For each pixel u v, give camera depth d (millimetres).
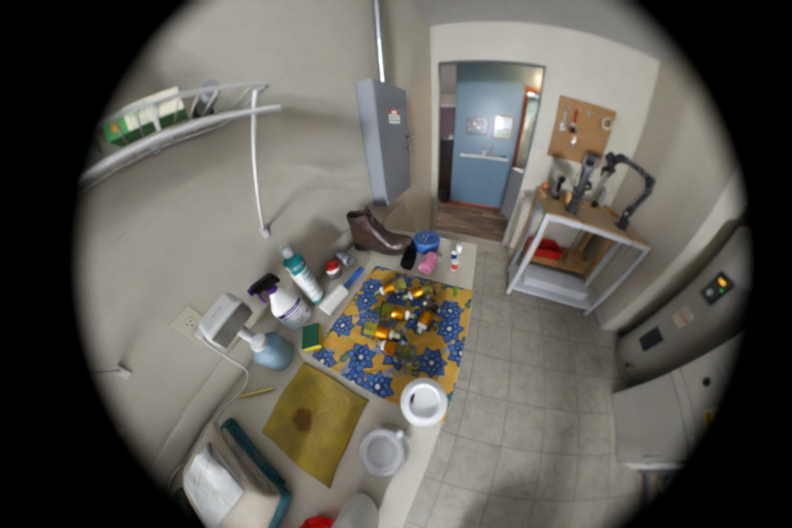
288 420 282
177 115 88
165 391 142
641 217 804
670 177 480
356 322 507
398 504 169
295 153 435
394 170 882
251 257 388
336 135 561
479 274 1806
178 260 207
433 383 285
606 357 912
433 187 2033
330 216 659
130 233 104
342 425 290
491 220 2700
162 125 80
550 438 639
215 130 211
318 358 417
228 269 328
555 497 352
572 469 442
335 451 244
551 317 1316
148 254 143
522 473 528
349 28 368
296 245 534
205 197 242
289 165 431
